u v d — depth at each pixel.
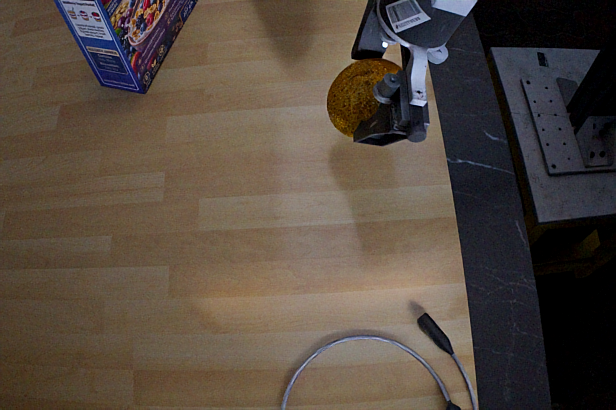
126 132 0.523
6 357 0.433
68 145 0.520
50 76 0.559
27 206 0.494
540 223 0.841
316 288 0.456
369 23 0.437
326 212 0.483
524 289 0.451
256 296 0.454
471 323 0.441
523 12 1.634
